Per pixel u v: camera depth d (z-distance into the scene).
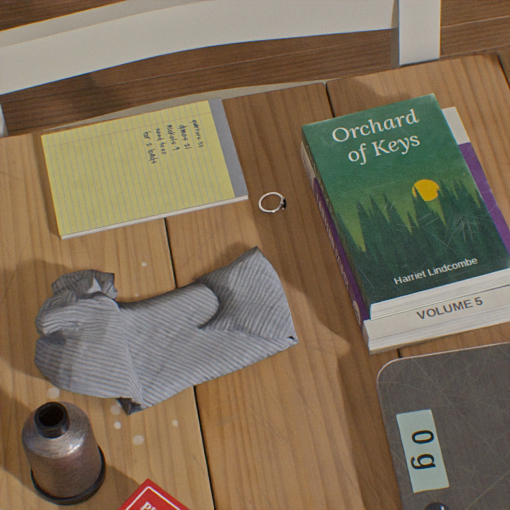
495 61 1.241
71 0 2.382
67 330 1.071
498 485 0.990
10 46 1.179
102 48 1.209
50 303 1.090
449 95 1.222
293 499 1.013
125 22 1.194
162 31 1.211
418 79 1.234
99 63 1.221
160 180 1.179
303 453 1.034
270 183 1.178
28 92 2.268
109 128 1.215
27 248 1.156
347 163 1.128
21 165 1.206
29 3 2.384
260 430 1.047
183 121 1.215
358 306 1.076
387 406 1.031
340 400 1.057
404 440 1.014
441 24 2.298
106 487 1.028
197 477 1.028
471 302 1.072
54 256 1.149
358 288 1.082
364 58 2.266
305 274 1.124
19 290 1.132
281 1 1.202
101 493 1.025
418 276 1.062
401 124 1.148
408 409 1.028
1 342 1.105
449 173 1.116
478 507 0.981
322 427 1.045
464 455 1.005
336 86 1.235
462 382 1.039
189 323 1.099
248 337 1.089
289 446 1.038
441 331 1.076
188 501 1.018
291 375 1.072
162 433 1.050
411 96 1.224
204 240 1.149
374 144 1.138
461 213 1.093
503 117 1.204
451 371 1.044
